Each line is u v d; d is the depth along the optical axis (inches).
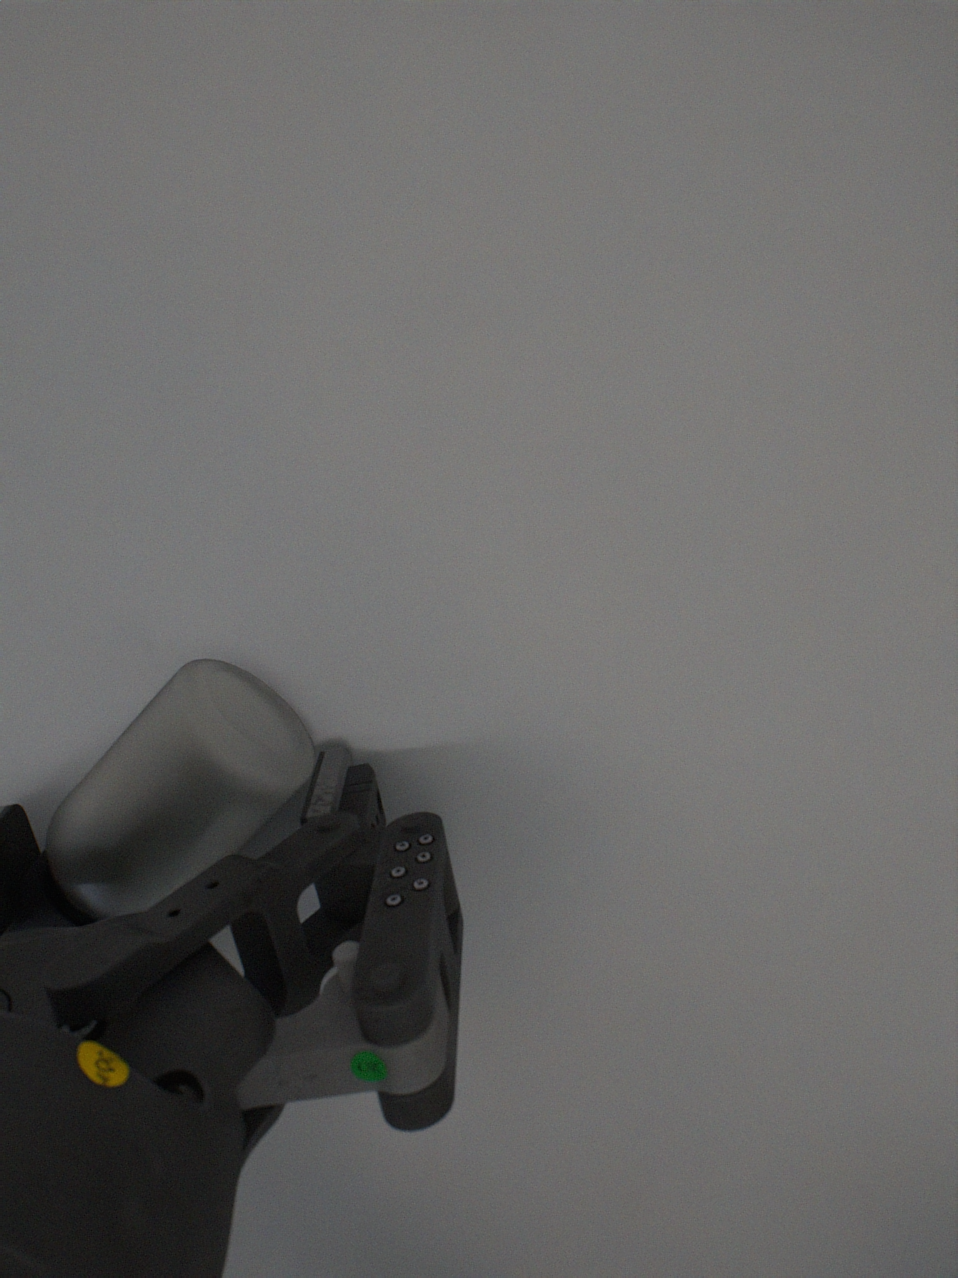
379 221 9.34
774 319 9.37
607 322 9.42
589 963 10.34
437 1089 6.11
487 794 10.11
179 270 9.46
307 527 9.77
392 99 9.19
